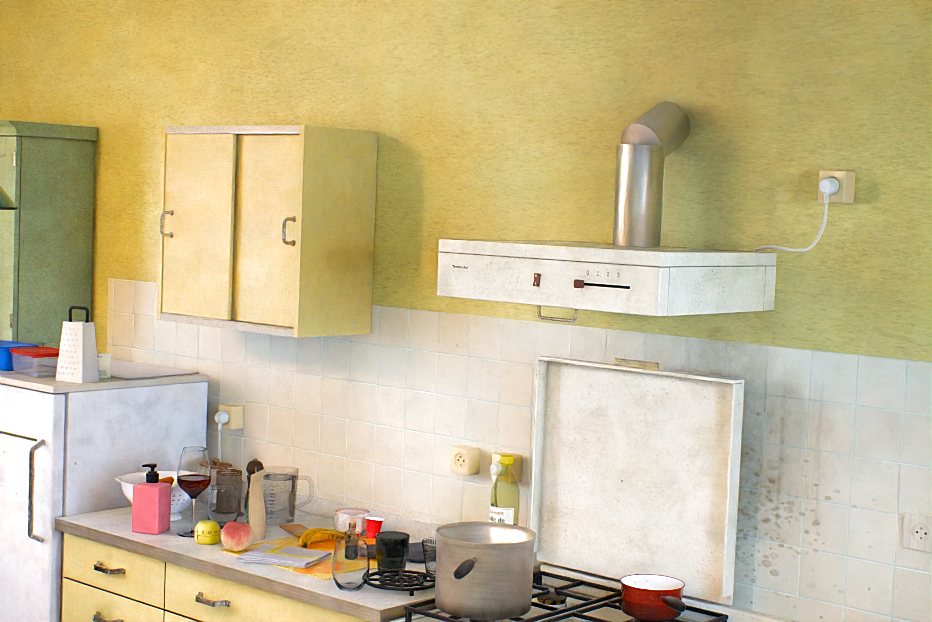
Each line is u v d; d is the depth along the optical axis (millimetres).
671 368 3576
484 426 3958
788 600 3390
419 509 4116
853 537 3282
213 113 4633
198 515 4288
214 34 4621
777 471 3399
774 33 3375
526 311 3856
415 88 4086
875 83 3222
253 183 4139
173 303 4346
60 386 4213
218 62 4612
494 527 3485
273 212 4089
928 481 3168
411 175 4103
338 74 4276
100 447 4333
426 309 4080
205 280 4251
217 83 4617
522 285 3261
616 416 3590
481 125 3938
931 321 3154
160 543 3927
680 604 3180
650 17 3589
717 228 3484
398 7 4119
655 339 3603
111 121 4969
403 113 4117
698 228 3517
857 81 3249
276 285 4089
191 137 4275
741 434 3379
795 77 3344
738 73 3438
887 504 3229
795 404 3365
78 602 4168
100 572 4099
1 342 4631
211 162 4221
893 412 3215
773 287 3381
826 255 3307
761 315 3415
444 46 4014
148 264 4861
